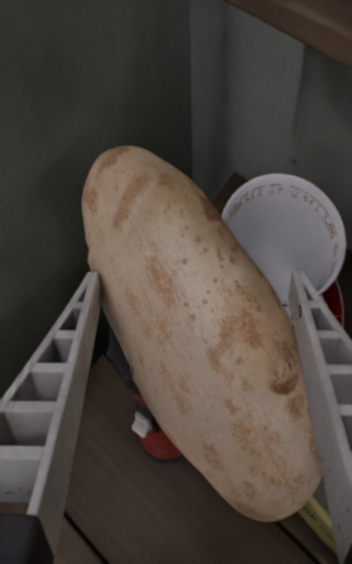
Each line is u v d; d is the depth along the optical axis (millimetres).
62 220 413
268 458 153
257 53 405
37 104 324
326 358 141
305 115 412
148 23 385
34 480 117
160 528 390
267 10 214
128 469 411
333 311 437
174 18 413
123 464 413
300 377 156
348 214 455
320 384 126
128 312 164
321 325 147
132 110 425
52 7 296
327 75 370
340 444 110
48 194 380
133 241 159
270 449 152
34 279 419
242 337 149
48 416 123
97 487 407
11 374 462
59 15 304
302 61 378
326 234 366
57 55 318
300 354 149
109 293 169
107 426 427
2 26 272
